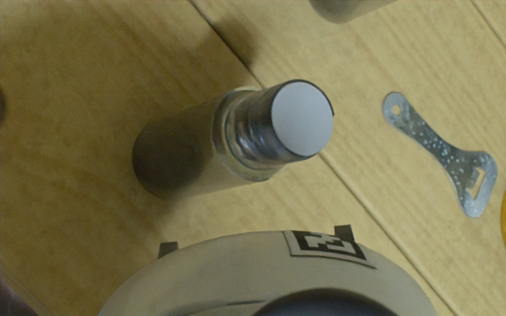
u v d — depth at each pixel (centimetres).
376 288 16.4
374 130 43.2
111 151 35.9
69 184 34.8
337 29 42.9
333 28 42.8
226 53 39.4
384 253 42.5
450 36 46.9
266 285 15.8
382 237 42.6
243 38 40.0
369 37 43.9
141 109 36.9
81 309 34.3
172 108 37.6
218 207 38.1
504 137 48.0
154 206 36.5
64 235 34.4
